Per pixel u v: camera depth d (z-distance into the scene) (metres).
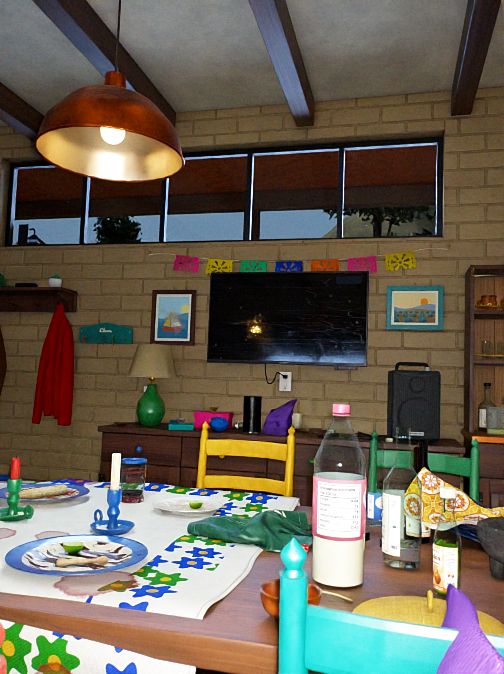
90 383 3.862
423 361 3.375
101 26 2.906
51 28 3.004
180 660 0.872
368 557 1.287
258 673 0.844
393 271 3.459
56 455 3.875
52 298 3.957
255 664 0.843
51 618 0.918
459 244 3.384
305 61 3.220
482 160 3.393
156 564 1.181
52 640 0.908
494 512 1.452
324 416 3.484
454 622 0.588
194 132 3.842
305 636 0.619
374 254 3.495
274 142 3.723
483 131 3.408
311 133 3.651
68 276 3.970
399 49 3.075
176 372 3.725
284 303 3.516
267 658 0.837
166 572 1.134
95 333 3.865
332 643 0.605
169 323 3.755
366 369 3.447
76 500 1.765
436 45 3.028
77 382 3.885
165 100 3.703
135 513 1.622
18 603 0.958
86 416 3.847
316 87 3.495
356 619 0.597
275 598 0.897
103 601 0.971
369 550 1.343
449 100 3.471
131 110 1.366
